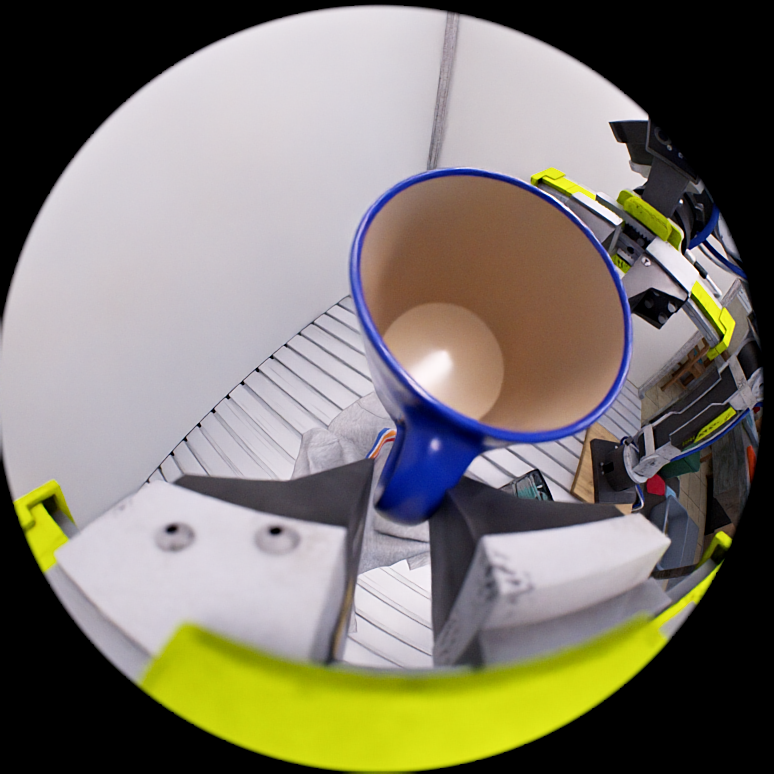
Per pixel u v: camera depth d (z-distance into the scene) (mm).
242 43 81
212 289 336
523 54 169
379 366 59
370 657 266
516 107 306
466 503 50
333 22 105
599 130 228
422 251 99
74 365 181
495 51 195
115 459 292
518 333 124
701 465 1133
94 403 229
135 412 307
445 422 54
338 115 280
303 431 462
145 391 311
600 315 65
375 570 348
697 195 60
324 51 155
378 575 344
